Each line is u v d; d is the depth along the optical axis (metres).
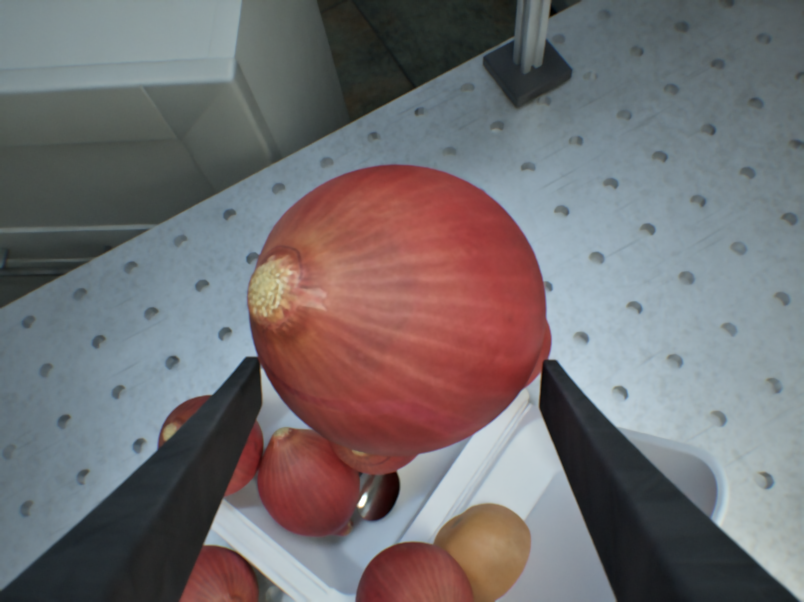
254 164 0.762
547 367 0.160
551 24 0.648
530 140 0.606
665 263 0.552
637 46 0.629
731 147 0.582
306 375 0.136
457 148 0.612
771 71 0.603
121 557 0.088
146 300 0.594
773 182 0.566
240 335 0.572
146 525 0.095
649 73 0.617
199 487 0.117
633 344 0.532
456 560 0.423
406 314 0.130
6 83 0.656
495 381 0.143
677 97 0.605
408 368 0.133
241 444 0.147
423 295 0.131
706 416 0.507
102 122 0.696
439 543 0.441
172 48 0.647
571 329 0.542
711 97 0.601
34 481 0.548
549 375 0.157
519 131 0.611
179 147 0.746
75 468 0.548
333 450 0.465
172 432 0.429
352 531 0.502
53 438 0.559
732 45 0.617
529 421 0.467
